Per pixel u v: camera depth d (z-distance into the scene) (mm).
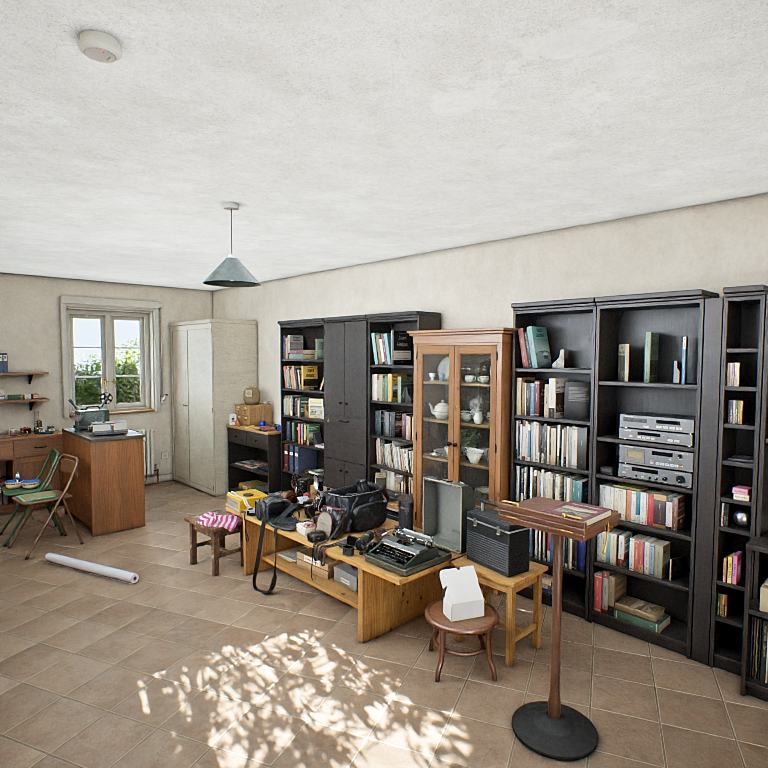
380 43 1570
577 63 1674
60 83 1806
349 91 1858
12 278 6117
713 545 3000
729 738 2456
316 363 5990
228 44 1577
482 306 4401
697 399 3019
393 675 2936
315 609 3694
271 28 1499
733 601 3069
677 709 2658
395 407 5126
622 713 2628
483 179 2788
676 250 3343
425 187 2925
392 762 2308
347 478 5219
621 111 2003
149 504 6254
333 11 1424
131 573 4110
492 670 2887
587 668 3006
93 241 4357
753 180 2784
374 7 1407
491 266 4324
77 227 3873
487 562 3163
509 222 3692
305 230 3951
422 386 4372
